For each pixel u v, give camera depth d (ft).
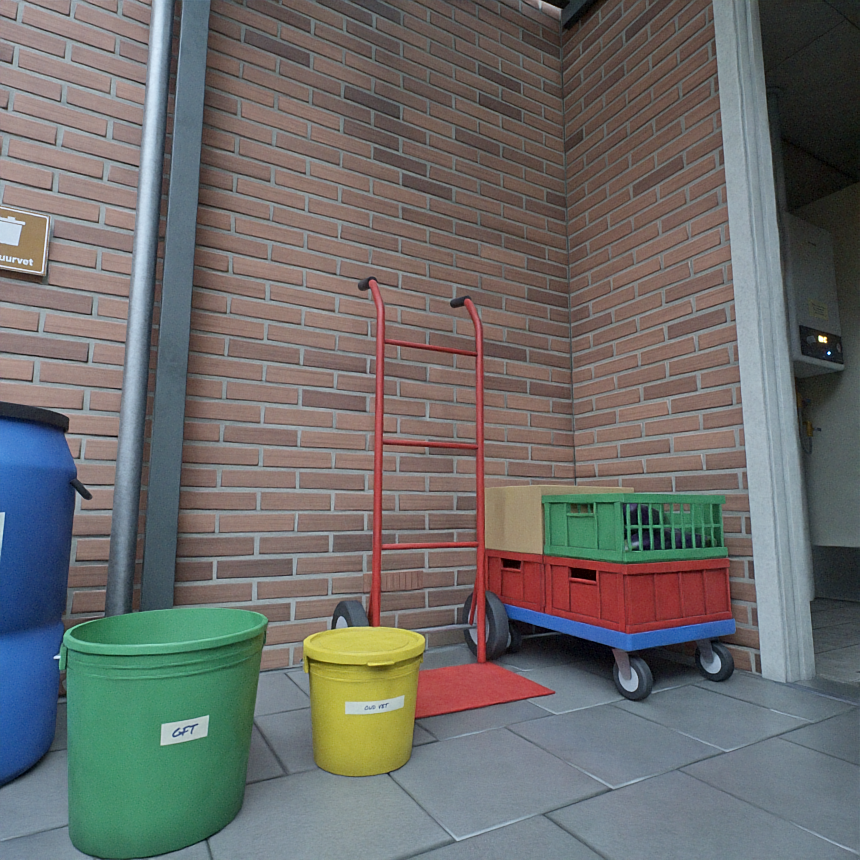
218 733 2.566
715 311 5.644
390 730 3.167
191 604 4.883
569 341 7.448
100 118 4.976
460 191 6.839
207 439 5.096
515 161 7.339
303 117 5.934
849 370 9.271
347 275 5.969
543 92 7.757
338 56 6.225
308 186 5.871
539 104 7.692
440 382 6.381
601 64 7.298
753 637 5.094
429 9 6.947
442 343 6.457
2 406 3.098
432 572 6.048
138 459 4.563
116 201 4.959
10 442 3.102
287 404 5.504
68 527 3.486
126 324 4.883
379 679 3.141
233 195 5.484
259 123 5.700
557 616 5.001
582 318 7.283
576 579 4.825
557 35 8.013
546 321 7.290
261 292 5.495
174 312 4.711
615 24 7.138
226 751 2.604
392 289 6.217
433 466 6.207
